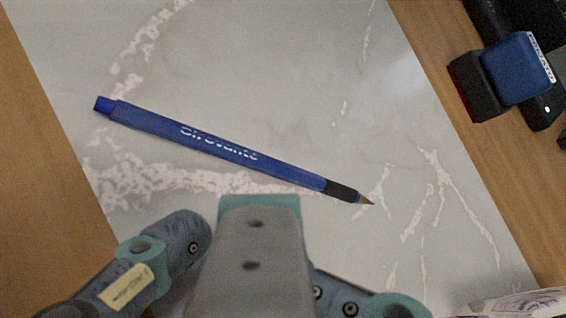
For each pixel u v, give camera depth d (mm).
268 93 198
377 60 268
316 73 225
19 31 138
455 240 251
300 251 52
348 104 233
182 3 185
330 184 190
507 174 327
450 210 259
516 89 291
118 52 158
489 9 384
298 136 200
